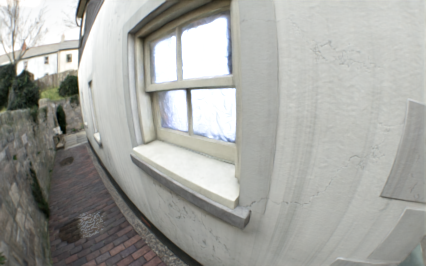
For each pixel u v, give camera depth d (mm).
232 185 554
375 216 226
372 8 134
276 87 342
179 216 863
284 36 294
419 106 122
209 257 823
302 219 377
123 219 1676
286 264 450
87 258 923
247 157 445
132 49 802
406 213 150
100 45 1217
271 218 447
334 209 309
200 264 971
